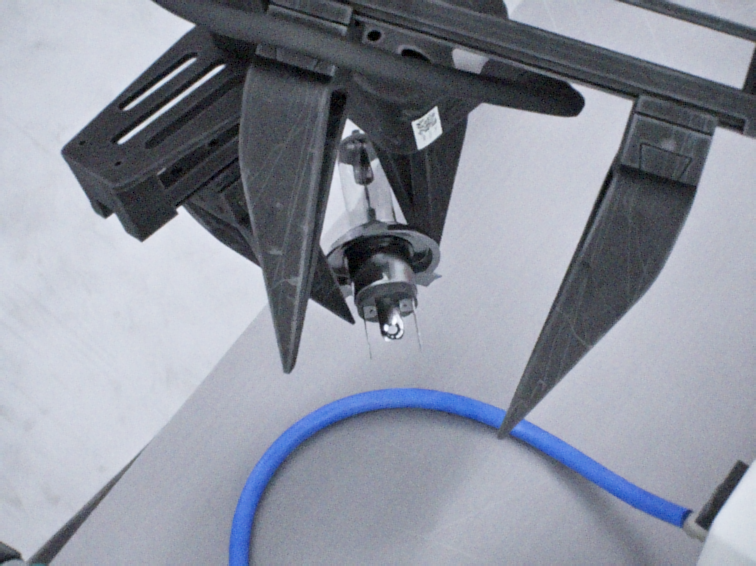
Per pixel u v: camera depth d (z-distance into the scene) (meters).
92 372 0.889
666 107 0.433
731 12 0.851
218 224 0.628
